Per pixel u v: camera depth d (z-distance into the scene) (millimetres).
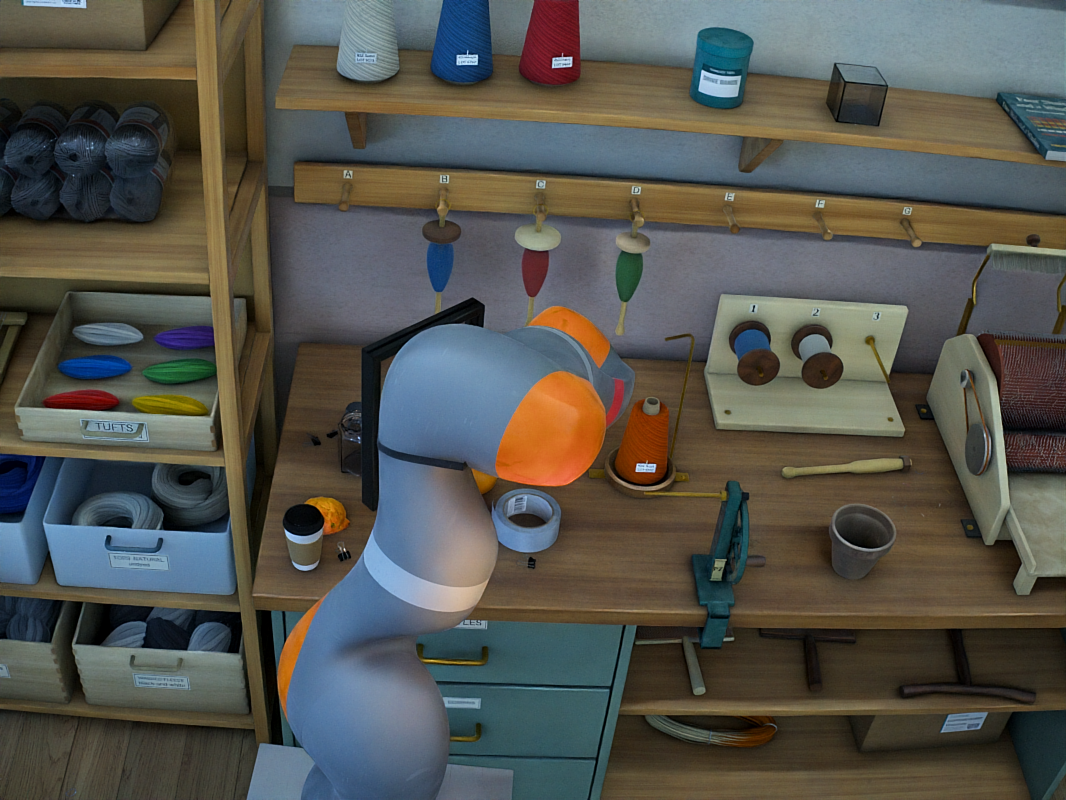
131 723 2713
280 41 2176
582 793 2452
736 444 2407
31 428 2149
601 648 2178
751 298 2444
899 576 2157
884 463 2359
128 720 2718
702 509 2256
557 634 2152
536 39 2037
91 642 2649
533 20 2031
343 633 1384
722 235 2450
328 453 2291
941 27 2187
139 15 1739
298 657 1425
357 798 1400
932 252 2484
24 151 1942
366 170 2299
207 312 2448
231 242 2037
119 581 2396
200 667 2560
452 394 1243
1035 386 2260
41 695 2607
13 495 2494
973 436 2278
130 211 2021
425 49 2197
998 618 2103
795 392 2518
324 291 2503
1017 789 2634
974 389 2298
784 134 2053
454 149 2321
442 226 2314
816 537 2220
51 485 2477
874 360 2533
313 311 2531
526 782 2422
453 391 1243
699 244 2461
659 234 2445
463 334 1272
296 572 2054
